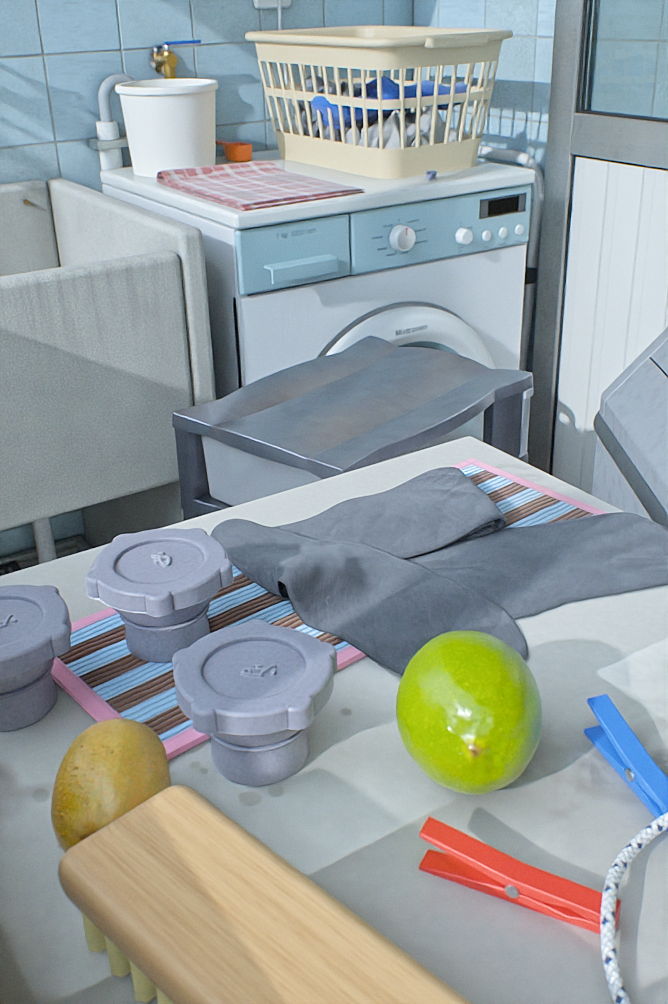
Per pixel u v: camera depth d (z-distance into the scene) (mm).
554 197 1976
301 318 1690
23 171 1930
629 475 1254
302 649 437
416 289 1797
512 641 515
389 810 416
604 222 1906
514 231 1862
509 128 2098
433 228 1761
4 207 1891
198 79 1921
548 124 1940
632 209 1840
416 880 383
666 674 492
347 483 687
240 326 1636
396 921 367
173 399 1594
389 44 1641
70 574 590
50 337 1451
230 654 439
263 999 292
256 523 609
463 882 380
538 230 2075
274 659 434
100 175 1954
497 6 2038
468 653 403
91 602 563
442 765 396
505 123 2104
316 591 535
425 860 389
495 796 422
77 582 582
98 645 519
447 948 356
